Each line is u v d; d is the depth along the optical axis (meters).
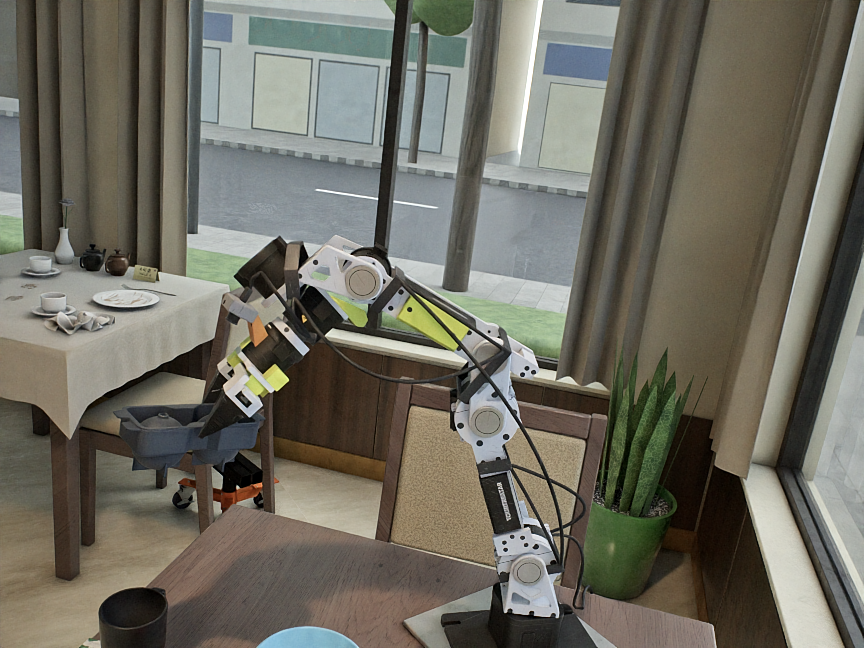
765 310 1.994
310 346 2.980
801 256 1.910
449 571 1.266
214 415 0.874
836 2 1.789
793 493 2.037
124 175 2.920
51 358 2.010
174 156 2.862
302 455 3.116
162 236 2.920
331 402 3.020
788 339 2.148
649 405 2.287
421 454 1.610
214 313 2.716
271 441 2.656
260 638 1.065
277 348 0.919
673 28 2.322
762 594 1.762
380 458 3.029
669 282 2.580
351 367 2.958
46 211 3.040
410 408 1.610
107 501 2.694
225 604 1.125
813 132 1.859
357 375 2.960
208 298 2.663
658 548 2.445
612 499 2.420
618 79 2.406
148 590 0.968
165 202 2.889
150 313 2.374
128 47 2.792
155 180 2.930
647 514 2.433
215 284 2.778
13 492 2.679
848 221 1.991
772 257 1.966
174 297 2.565
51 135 2.974
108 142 2.989
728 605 2.072
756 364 2.028
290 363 0.946
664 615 1.219
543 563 1.021
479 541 1.606
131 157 2.922
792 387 2.178
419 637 1.092
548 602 1.062
